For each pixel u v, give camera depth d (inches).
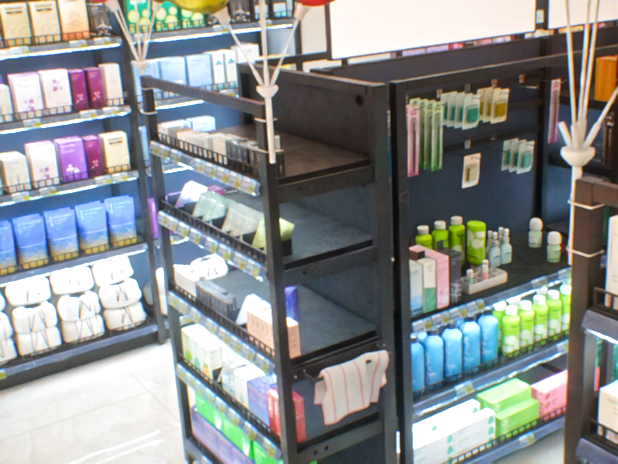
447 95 114.89
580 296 55.70
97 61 161.45
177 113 174.29
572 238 55.20
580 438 58.56
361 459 114.73
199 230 105.72
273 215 89.21
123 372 156.97
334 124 102.62
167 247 116.85
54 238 151.61
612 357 129.40
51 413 144.20
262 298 113.97
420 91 115.76
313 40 171.70
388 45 111.50
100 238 155.81
